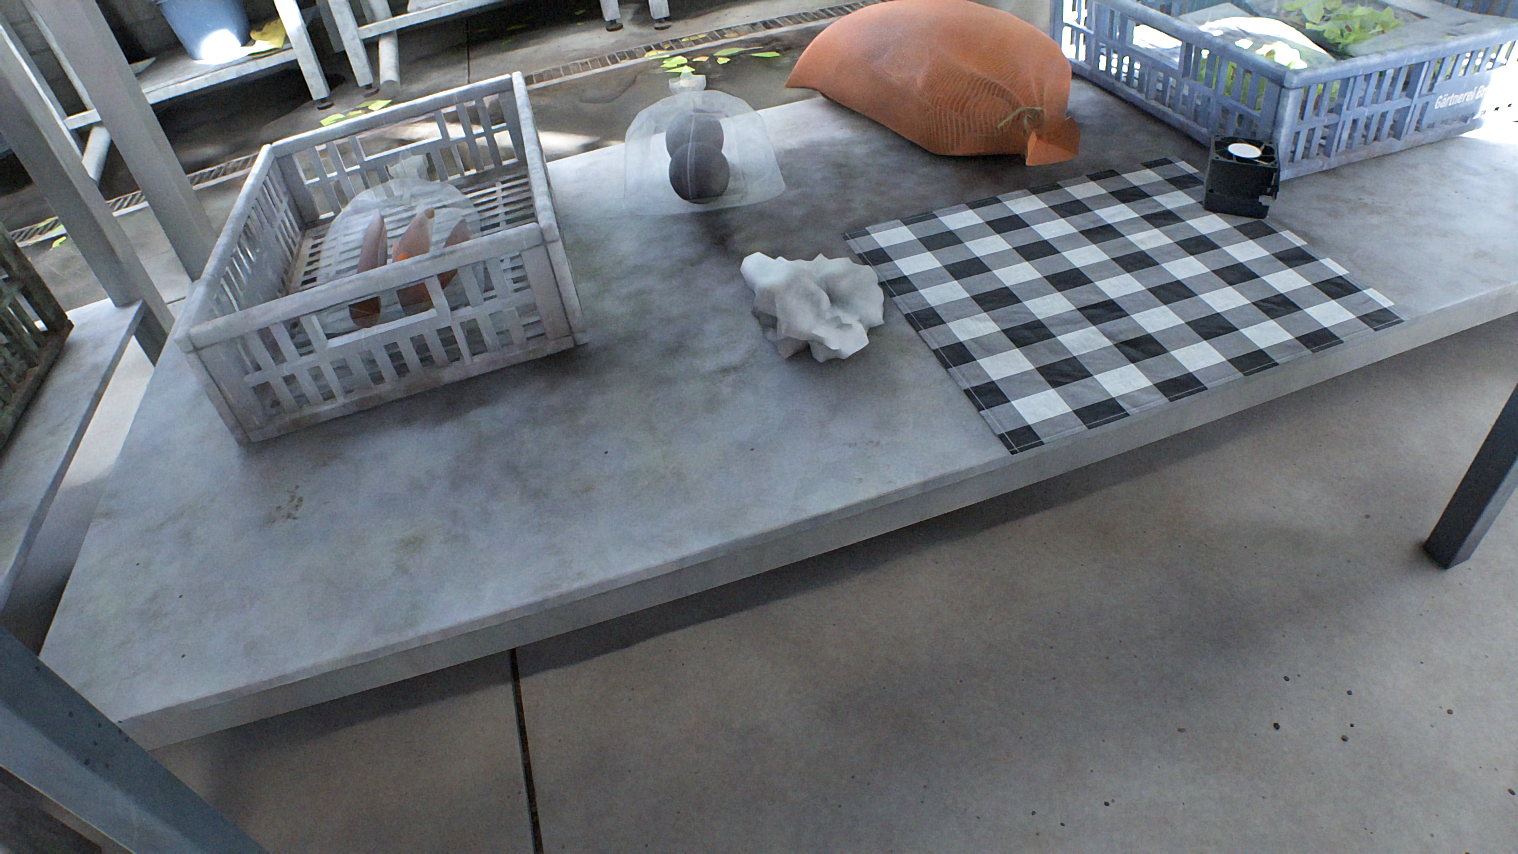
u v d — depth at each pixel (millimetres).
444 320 650
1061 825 580
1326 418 834
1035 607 722
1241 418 852
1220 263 693
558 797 648
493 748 686
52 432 739
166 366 795
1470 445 778
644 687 715
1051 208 787
